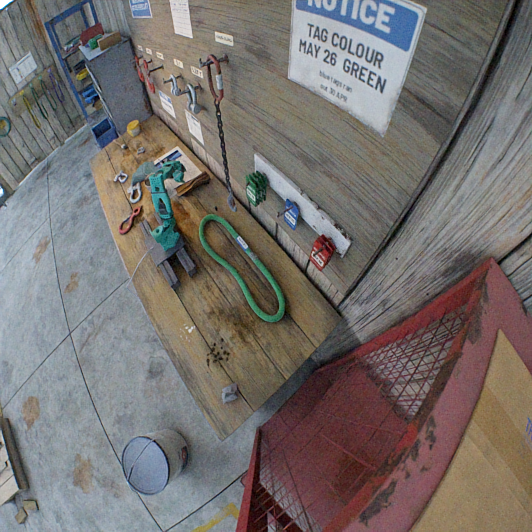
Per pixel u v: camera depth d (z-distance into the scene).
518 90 0.125
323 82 0.352
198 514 1.158
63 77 2.249
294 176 0.598
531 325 0.207
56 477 1.109
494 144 0.194
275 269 0.921
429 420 0.178
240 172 0.849
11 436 1.141
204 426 1.434
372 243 0.490
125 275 1.909
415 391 0.673
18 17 1.036
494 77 0.145
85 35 1.216
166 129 1.347
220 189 1.097
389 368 0.759
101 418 1.397
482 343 0.206
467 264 0.327
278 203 0.749
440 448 0.164
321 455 0.736
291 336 0.813
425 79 0.212
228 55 0.495
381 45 0.229
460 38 0.140
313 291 0.883
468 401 0.180
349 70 0.297
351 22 0.237
